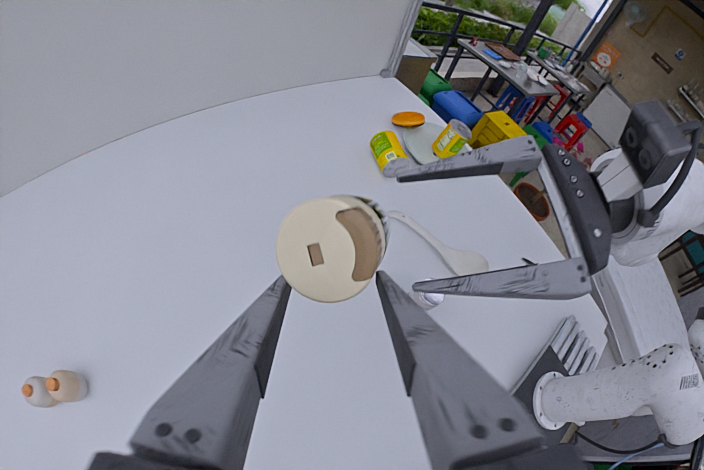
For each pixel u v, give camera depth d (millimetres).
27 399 230
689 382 181
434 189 735
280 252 150
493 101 3094
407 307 126
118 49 435
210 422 58
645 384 236
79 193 503
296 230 147
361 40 824
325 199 142
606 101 3431
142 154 598
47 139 451
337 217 143
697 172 134
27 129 392
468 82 2872
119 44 427
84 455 265
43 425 258
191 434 52
